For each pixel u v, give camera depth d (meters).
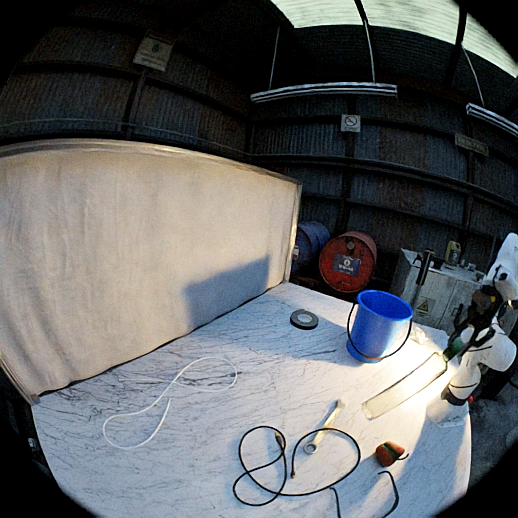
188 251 0.745
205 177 0.710
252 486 0.230
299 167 3.004
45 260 0.292
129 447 0.245
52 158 0.247
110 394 0.391
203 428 0.394
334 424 0.432
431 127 1.615
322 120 2.577
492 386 0.638
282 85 2.782
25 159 0.170
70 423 0.202
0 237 0.150
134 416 0.356
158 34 1.033
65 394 0.284
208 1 0.816
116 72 1.018
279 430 0.419
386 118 1.952
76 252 0.378
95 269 0.435
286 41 1.699
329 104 2.471
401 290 1.521
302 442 0.376
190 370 0.612
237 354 0.740
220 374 0.622
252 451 0.342
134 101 1.365
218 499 0.176
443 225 1.945
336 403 0.510
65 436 0.146
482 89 0.669
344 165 2.470
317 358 0.750
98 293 0.452
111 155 0.395
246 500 0.185
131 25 0.689
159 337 0.693
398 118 1.953
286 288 1.415
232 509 0.151
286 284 1.482
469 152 1.387
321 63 2.114
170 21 1.011
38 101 0.472
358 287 1.809
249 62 2.443
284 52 2.015
